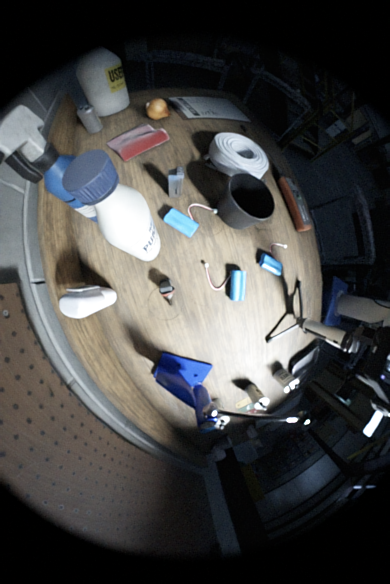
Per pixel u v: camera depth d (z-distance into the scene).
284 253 0.296
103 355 0.230
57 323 0.164
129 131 0.164
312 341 0.388
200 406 0.196
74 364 0.171
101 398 0.193
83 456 0.062
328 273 1.307
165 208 0.240
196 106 0.157
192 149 0.212
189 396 0.224
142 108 0.141
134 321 0.273
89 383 0.185
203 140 0.207
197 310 0.288
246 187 0.207
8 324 0.061
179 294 0.277
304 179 1.116
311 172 1.101
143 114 0.152
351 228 1.466
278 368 0.374
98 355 0.214
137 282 0.260
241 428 0.445
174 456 0.282
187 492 0.139
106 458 0.088
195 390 0.241
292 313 0.335
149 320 0.278
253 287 0.298
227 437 0.434
